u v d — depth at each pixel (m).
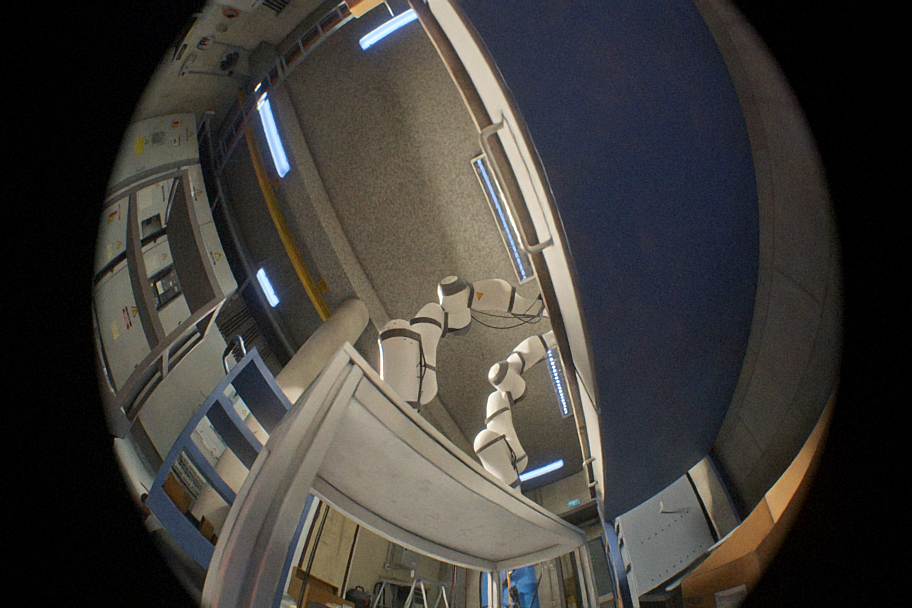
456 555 0.540
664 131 0.190
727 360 0.329
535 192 0.274
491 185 2.221
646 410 0.364
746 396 0.340
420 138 2.055
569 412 3.259
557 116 0.203
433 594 2.806
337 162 2.109
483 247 2.469
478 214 2.343
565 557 4.701
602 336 0.300
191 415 0.957
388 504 0.422
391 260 2.530
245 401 0.760
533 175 0.248
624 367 0.321
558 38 0.162
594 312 0.287
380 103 1.889
